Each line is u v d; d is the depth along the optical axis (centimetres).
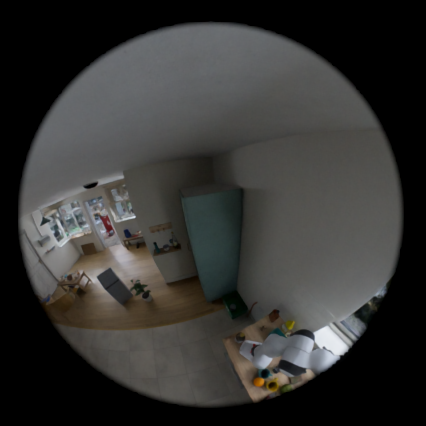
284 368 13.7
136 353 75.5
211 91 16.8
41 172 15.5
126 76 7.3
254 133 49.6
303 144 40.6
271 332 58.2
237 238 125.7
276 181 66.2
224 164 129.5
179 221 177.9
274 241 79.0
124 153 51.4
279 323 67.1
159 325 128.2
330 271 36.5
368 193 18.3
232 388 40.9
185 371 64.3
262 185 80.0
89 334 70.9
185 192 111.0
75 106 6.7
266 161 69.3
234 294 174.9
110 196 291.8
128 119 20.7
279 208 69.1
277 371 27.6
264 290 98.5
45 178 21.9
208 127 40.6
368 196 18.5
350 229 27.4
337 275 32.3
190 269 223.7
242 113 28.0
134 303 160.7
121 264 262.4
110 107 12.8
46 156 11.6
